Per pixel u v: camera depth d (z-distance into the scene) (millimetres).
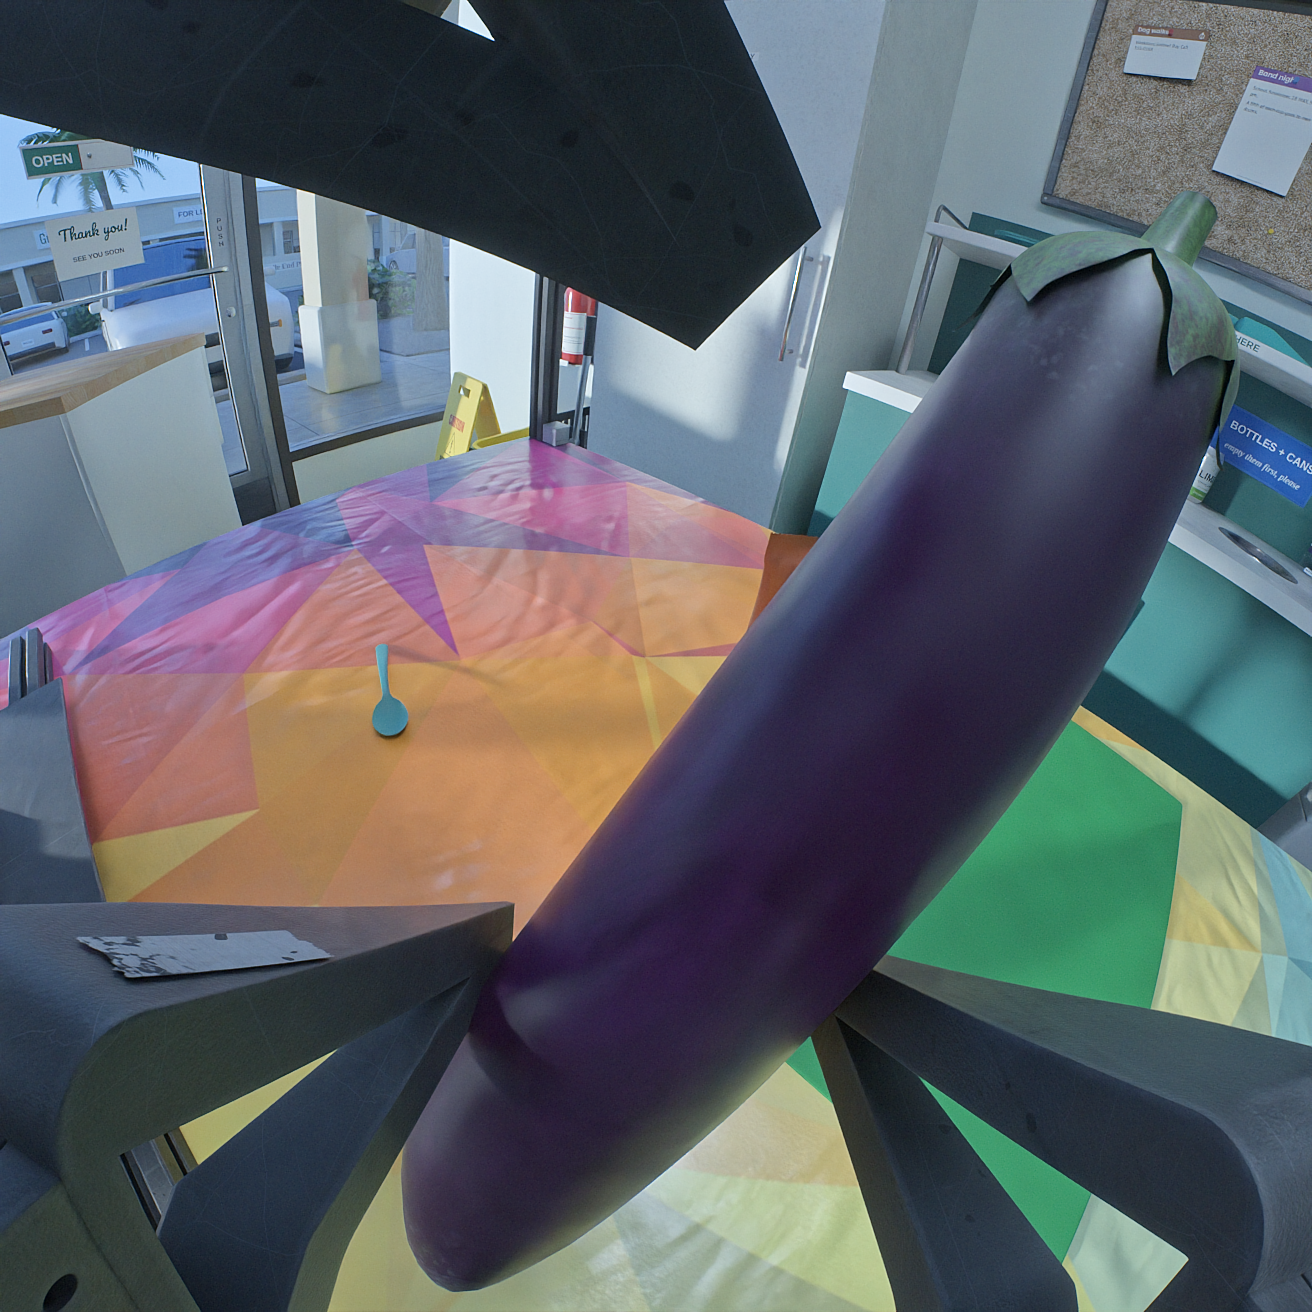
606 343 1259
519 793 441
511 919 90
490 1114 66
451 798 429
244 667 504
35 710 363
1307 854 623
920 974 60
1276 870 428
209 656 509
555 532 759
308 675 508
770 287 930
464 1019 72
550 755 474
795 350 971
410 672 528
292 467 2068
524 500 826
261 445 1936
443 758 457
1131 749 564
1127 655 756
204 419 1247
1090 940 370
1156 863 432
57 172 829
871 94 608
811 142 712
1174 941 368
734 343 1047
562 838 416
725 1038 57
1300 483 675
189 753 418
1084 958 358
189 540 1253
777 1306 195
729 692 59
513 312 2023
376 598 610
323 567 648
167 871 336
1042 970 352
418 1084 58
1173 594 661
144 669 482
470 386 1894
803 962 54
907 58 596
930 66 645
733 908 54
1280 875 423
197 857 351
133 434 947
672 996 57
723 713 59
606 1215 74
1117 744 568
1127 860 434
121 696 450
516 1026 66
